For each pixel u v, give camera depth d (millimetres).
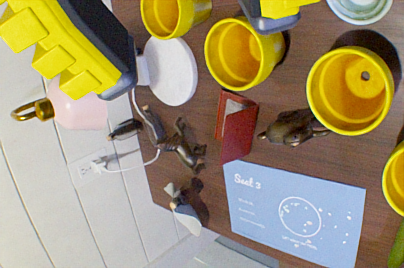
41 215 682
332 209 509
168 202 879
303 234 574
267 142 563
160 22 543
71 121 482
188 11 474
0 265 595
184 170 769
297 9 77
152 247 971
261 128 561
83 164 755
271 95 522
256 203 633
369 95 398
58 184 711
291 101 500
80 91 82
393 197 341
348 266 522
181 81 635
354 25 387
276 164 566
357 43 393
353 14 370
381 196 440
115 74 82
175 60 626
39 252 681
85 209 775
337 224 512
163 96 693
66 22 66
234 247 2303
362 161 447
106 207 824
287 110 511
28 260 657
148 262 970
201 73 615
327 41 422
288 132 426
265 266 2114
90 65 77
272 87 515
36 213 672
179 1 458
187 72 614
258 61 501
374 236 469
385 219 445
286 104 508
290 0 73
